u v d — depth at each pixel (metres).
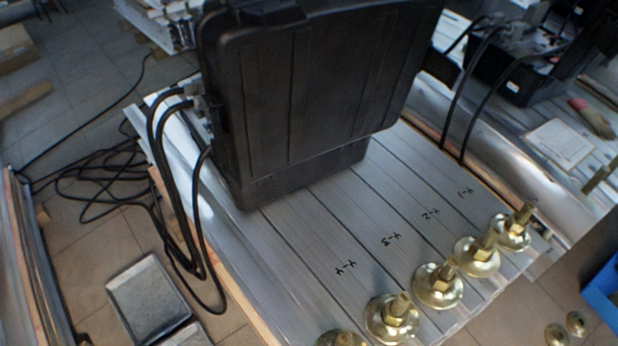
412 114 1.400
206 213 0.965
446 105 1.254
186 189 1.004
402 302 0.715
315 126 0.679
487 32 1.080
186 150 1.074
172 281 1.454
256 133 0.607
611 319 1.370
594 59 0.913
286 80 0.525
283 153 0.711
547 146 1.089
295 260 0.900
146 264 1.527
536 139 1.102
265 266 0.894
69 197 1.718
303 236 0.929
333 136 0.743
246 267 0.894
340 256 0.903
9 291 1.027
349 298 0.857
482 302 0.851
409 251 0.909
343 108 0.667
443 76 0.643
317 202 0.974
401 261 0.897
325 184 1.001
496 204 0.976
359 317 0.838
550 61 1.053
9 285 1.046
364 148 0.965
